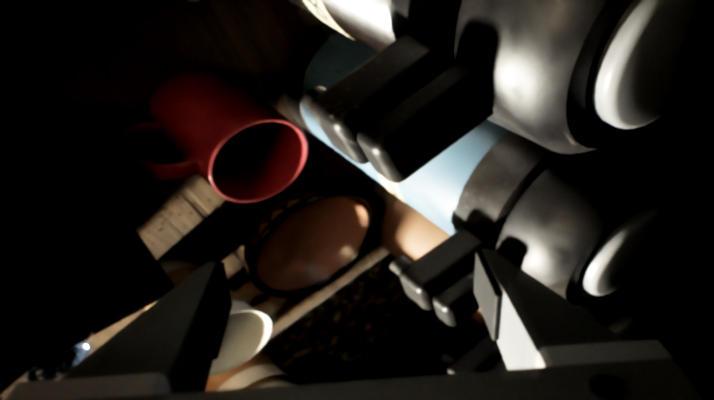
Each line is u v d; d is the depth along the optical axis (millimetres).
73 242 417
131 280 470
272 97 568
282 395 122
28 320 435
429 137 287
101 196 407
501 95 286
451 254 451
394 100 292
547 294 184
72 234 412
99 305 466
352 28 353
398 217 689
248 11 498
